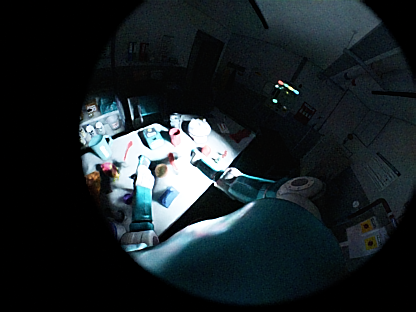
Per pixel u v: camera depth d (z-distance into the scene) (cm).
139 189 15.3
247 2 65.6
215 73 270.7
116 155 26.6
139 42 61.4
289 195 10.7
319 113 207.2
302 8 48.4
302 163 231.6
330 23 47.8
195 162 34.9
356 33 36.9
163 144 51.6
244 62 230.6
